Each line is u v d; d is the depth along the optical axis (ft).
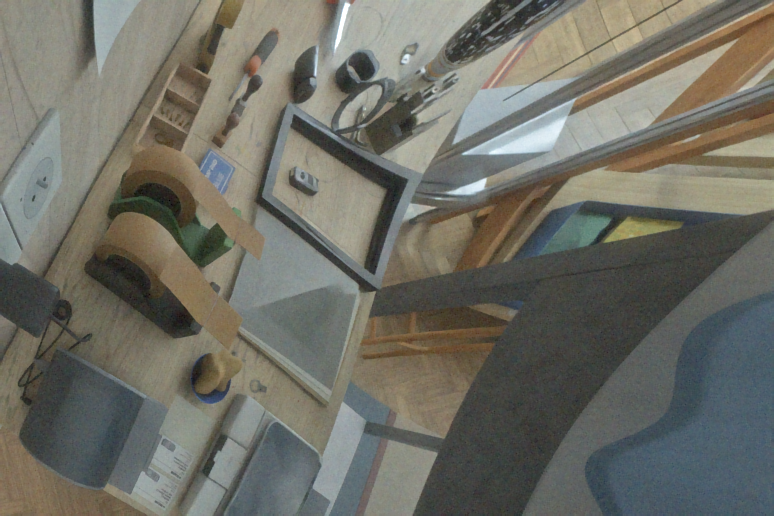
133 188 1.060
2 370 1.263
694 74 3.972
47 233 1.038
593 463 0.717
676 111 3.408
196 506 1.103
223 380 1.101
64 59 0.487
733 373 0.716
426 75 1.362
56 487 3.629
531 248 3.100
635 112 3.951
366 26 1.402
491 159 3.132
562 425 0.812
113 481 1.001
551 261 0.982
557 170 3.085
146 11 0.729
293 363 1.221
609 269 0.915
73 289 1.287
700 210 3.164
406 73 1.376
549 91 3.129
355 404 3.634
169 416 1.242
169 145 1.320
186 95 1.351
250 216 1.311
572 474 0.762
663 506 0.680
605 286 0.898
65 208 1.100
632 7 4.066
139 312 1.277
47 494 3.623
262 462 1.068
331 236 1.303
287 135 1.282
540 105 2.635
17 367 1.264
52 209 0.949
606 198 3.190
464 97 1.358
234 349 1.261
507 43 1.374
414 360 3.699
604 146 2.970
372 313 1.451
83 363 0.884
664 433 0.717
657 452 0.701
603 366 0.829
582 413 0.795
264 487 1.059
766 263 0.804
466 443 0.886
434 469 0.908
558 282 0.947
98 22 0.474
